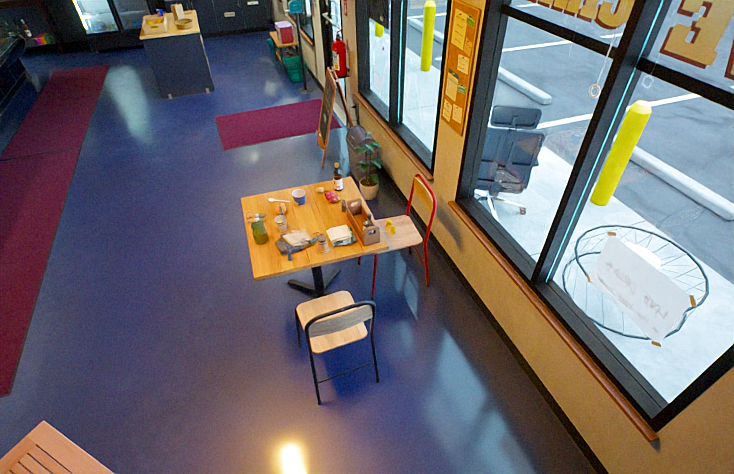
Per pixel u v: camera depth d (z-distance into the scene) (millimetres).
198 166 4525
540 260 2184
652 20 1371
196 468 2217
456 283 3195
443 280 3221
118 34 7437
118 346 2804
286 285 3204
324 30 5175
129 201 4059
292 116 5398
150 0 7503
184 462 2240
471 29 2224
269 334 2867
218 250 3510
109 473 1523
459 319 2940
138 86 6305
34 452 1581
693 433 1547
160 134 5105
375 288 3169
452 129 2726
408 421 2398
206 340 2834
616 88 1520
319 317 1939
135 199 4082
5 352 2767
